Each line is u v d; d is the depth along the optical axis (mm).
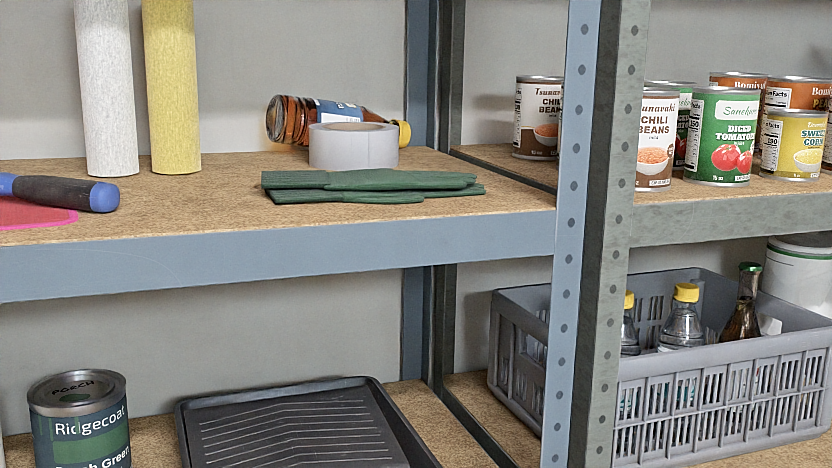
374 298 1252
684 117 1004
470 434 1119
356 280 1234
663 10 1310
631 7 760
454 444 1087
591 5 745
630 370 955
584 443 873
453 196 825
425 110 1187
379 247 729
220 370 1191
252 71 1103
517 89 1085
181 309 1149
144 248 656
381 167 982
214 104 1096
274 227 694
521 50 1238
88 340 1113
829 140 1010
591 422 866
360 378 1138
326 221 712
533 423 1103
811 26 1425
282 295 1197
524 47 1238
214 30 1073
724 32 1362
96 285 649
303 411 1069
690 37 1341
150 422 1131
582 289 855
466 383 1278
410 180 816
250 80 1105
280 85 1121
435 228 744
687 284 1060
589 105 770
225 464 958
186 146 912
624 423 981
